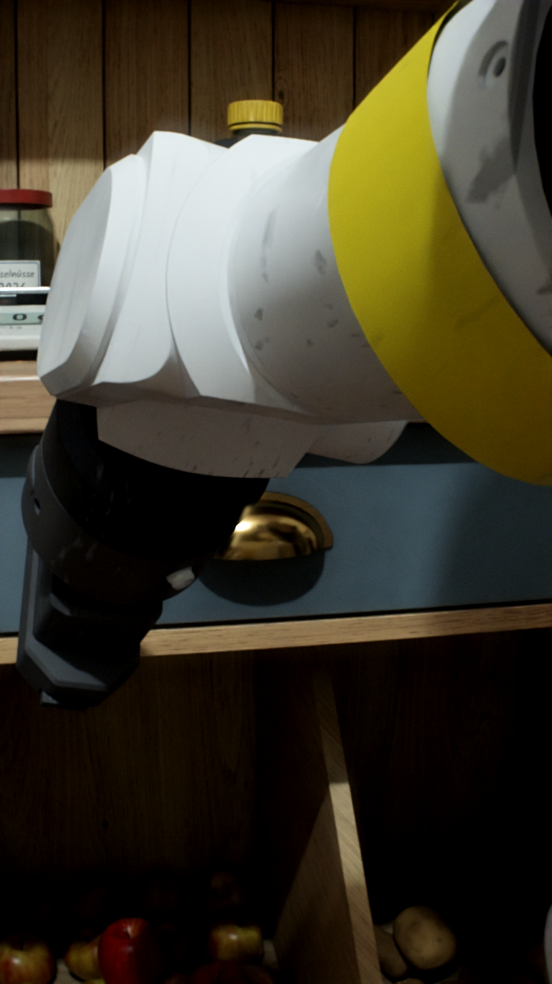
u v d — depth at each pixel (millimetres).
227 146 311
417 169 114
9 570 561
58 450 324
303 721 870
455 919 1127
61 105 956
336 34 990
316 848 829
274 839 1048
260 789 1135
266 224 180
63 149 967
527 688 1194
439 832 1236
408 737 1194
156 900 1085
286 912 987
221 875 1126
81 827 1140
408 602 612
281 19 976
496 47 103
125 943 916
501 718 1214
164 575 352
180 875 1179
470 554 613
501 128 100
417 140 114
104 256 213
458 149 109
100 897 1083
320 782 806
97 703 419
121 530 324
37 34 936
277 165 204
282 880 1005
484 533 612
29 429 522
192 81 975
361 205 125
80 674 403
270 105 701
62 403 328
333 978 775
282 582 594
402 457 590
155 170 213
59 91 953
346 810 763
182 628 591
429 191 113
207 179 206
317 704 814
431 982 1015
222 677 1129
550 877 1128
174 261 204
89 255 232
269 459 307
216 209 202
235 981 862
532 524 617
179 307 204
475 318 113
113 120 969
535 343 110
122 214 213
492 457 130
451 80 111
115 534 327
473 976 958
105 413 290
